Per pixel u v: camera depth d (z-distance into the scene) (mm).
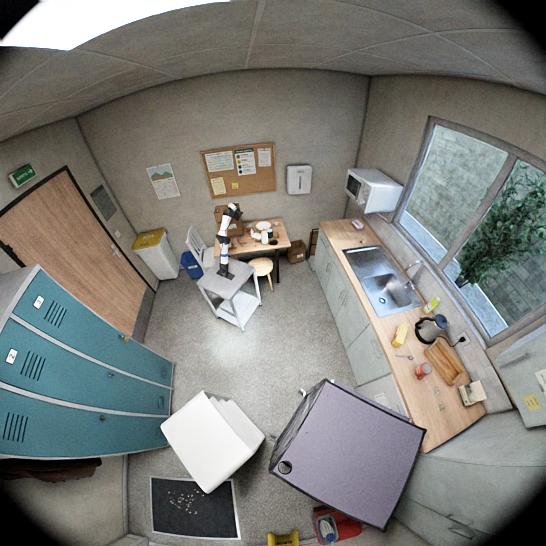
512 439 338
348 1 248
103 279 1636
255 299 2376
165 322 2336
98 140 1380
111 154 1529
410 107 1076
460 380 901
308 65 1169
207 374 1885
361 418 776
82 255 1379
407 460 592
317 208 2539
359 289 1500
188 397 1707
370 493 521
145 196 1987
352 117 1666
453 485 433
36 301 588
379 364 1243
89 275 1447
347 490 549
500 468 265
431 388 915
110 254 1787
